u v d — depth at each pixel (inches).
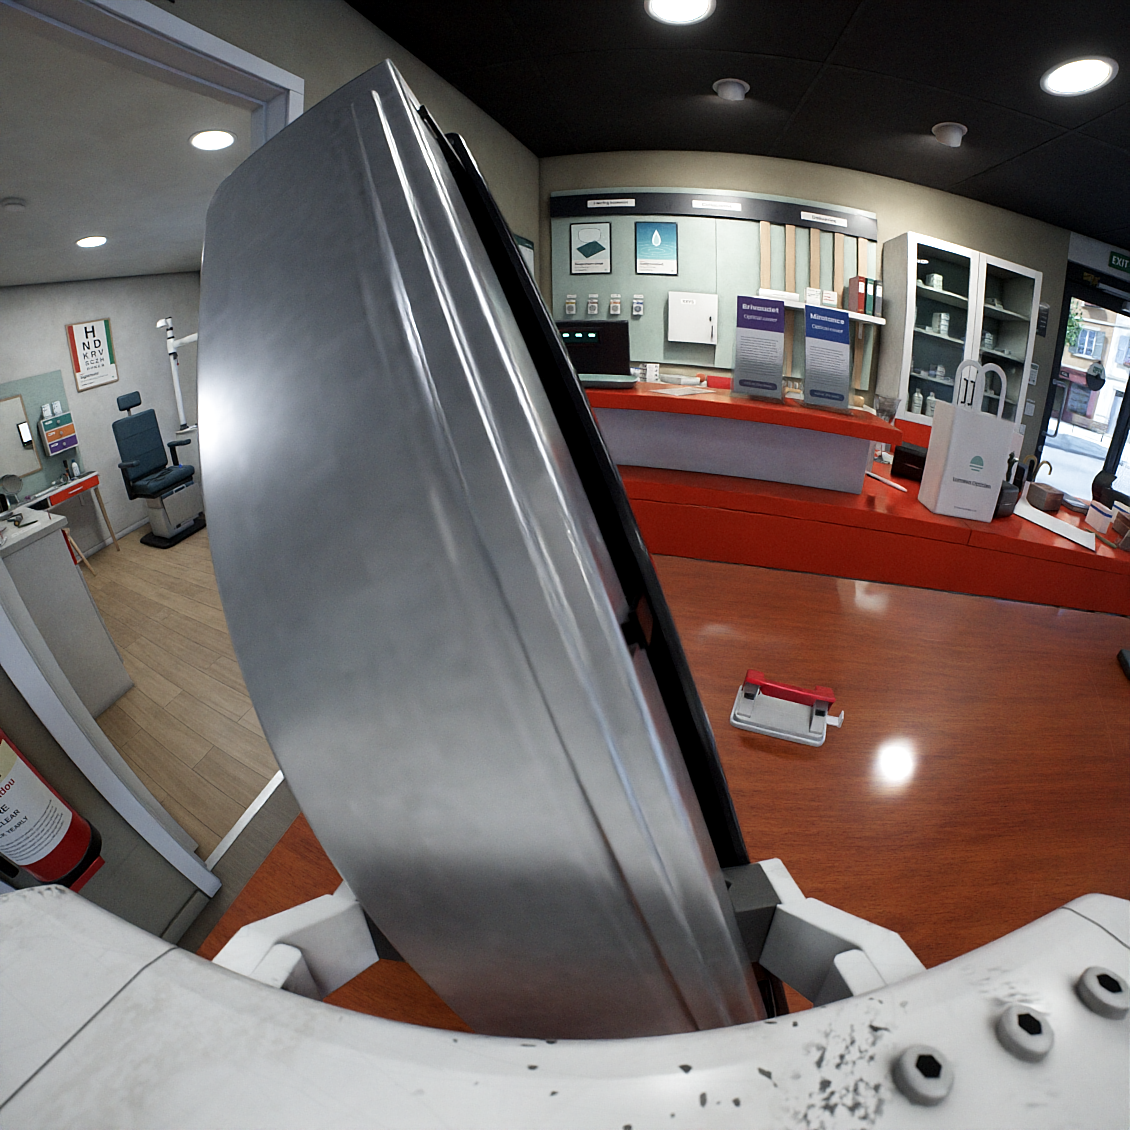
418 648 2.18
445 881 2.20
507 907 2.17
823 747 15.96
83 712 25.24
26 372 73.87
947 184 61.21
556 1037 2.22
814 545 35.55
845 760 15.18
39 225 45.08
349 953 2.38
